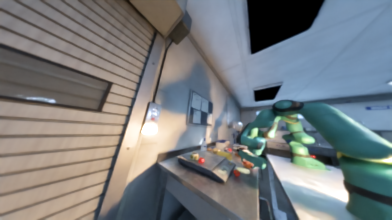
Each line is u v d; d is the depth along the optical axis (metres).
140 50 0.555
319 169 0.680
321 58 1.301
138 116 0.492
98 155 0.376
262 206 1.036
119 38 0.470
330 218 0.276
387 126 2.066
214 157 0.682
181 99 0.911
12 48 0.254
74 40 0.348
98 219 0.345
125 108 0.467
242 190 0.384
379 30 0.927
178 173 0.491
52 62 0.304
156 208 0.512
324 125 0.374
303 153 0.755
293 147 0.808
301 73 1.642
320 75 1.662
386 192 0.258
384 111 2.133
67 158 0.315
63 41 0.327
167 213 0.680
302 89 2.203
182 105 0.916
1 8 0.249
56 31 0.316
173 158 0.724
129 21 0.519
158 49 0.634
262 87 2.177
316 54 1.243
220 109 1.909
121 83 0.461
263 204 1.067
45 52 0.296
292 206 0.321
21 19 0.272
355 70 1.487
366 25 0.893
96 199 0.362
